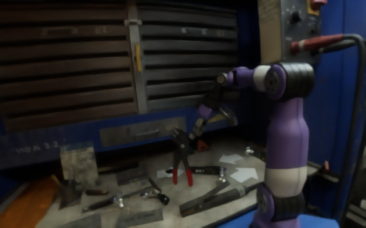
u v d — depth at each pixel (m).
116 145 0.734
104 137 0.706
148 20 0.712
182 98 0.831
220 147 1.007
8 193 0.616
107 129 0.705
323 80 0.579
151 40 0.729
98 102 0.701
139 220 0.465
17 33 0.535
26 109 0.591
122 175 0.689
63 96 0.637
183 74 0.810
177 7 0.782
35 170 0.867
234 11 0.843
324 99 0.587
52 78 0.641
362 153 0.426
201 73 0.845
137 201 0.564
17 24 0.557
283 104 0.236
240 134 1.144
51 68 0.601
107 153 1.172
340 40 0.358
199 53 0.864
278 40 0.476
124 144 0.747
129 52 0.701
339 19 0.486
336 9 0.487
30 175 0.780
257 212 0.309
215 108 0.473
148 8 0.694
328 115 0.581
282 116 0.240
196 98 0.858
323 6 0.523
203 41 0.821
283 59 0.476
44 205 0.553
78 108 0.700
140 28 0.698
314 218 0.438
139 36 0.703
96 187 0.667
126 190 0.636
